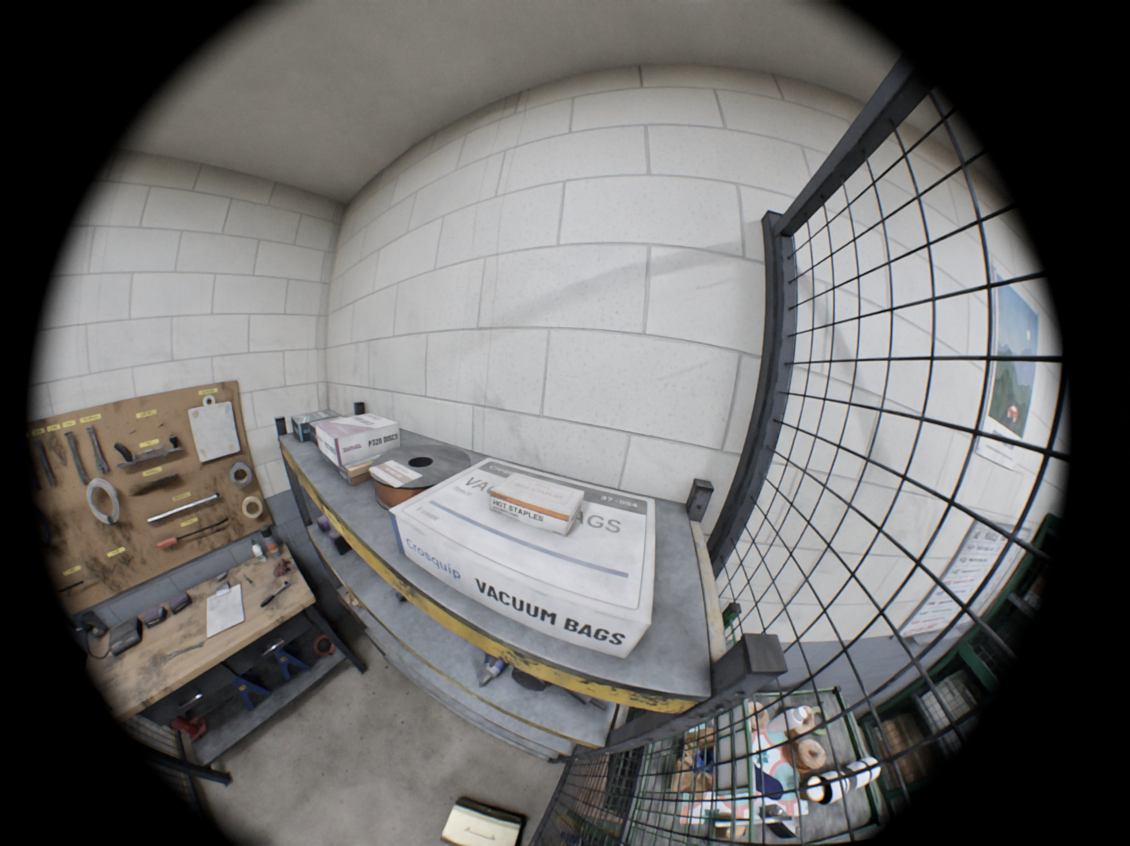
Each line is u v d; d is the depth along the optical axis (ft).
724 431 1.322
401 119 1.129
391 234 2.082
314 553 3.412
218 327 1.346
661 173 1.011
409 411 2.436
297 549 3.034
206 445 1.395
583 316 1.526
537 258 1.539
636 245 1.262
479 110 1.239
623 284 1.370
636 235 1.240
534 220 1.463
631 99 0.791
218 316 1.293
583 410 1.677
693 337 1.282
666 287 1.269
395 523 0.800
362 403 2.815
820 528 1.067
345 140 1.109
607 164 1.123
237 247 1.148
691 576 0.852
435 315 2.019
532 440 1.889
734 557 1.417
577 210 1.328
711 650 0.526
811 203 0.399
